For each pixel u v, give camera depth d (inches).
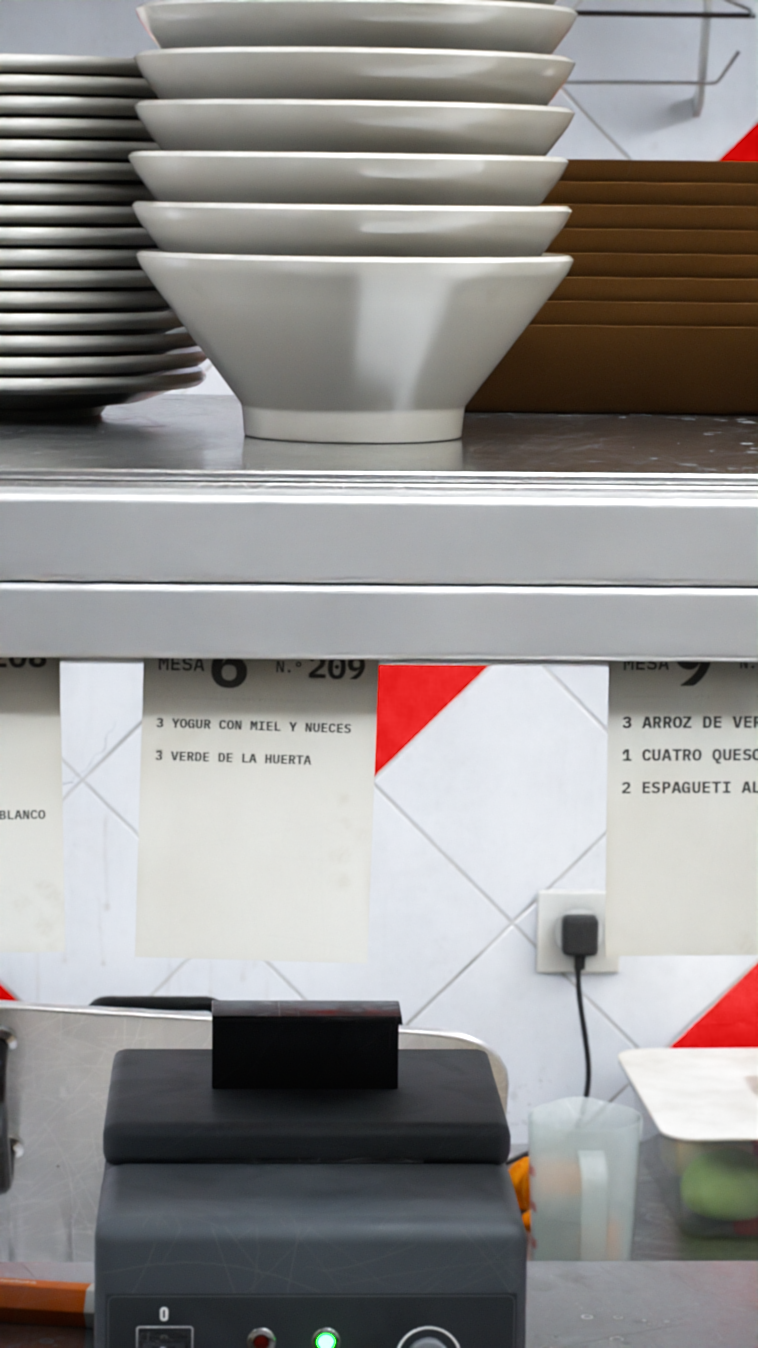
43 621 42.85
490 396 54.83
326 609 42.97
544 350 54.46
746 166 53.97
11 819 43.80
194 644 42.97
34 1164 99.48
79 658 43.64
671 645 43.22
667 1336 57.33
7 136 50.17
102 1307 46.51
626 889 44.26
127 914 136.26
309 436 48.23
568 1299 59.17
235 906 44.08
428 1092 51.24
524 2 47.39
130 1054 53.26
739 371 54.63
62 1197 100.60
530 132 47.39
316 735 43.82
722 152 133.09
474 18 46.35
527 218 47.32
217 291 47.26
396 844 136.32
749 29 132.45
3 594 42.78
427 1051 53.66
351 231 46.29
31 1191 100.36
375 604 42.99
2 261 50.09
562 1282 60.08
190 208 46.97
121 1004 104.99
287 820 43.95
